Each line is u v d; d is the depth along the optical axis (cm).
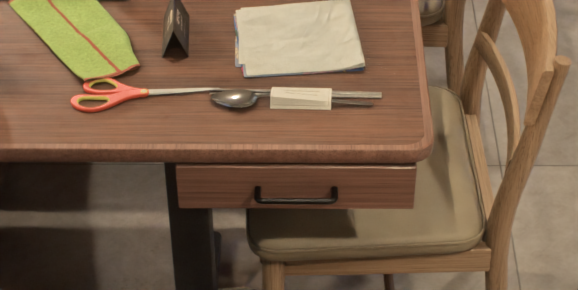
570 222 277.4
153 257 270.0
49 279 265.2
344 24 204.8
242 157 185.8
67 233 275.3
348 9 208.1
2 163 274.6
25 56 201.6
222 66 199.4
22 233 275.2
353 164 187.1
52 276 265.8
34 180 287.8
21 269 267.3
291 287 263.6
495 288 220.5
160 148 185.1
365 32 206.0
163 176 288.8
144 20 208.6
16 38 205.2
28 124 189.2
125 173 289.5
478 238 212.7
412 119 189.8
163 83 196.3
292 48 201.4
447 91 239.2
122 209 280.8
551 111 194.9
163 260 269.3
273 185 189.0
